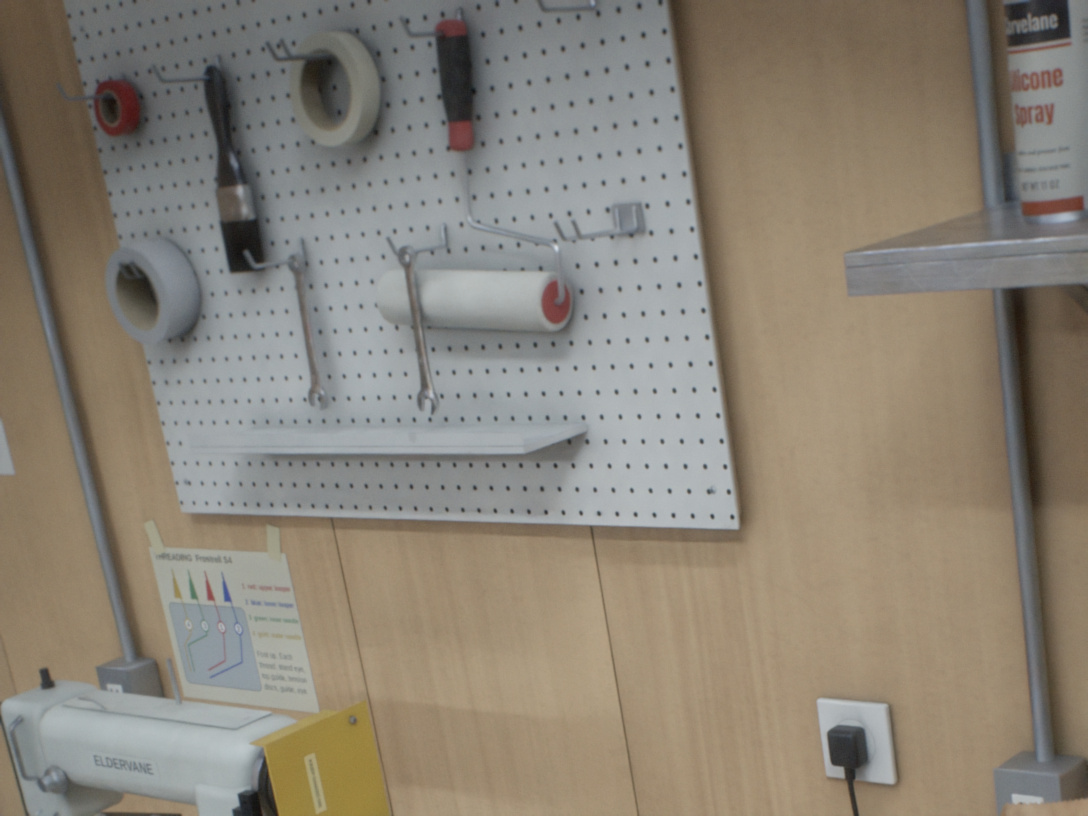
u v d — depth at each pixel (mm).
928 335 1894
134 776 2188
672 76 1944
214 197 2417
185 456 2628
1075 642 1910
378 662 2566
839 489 2020
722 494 2086
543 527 2298
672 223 2005
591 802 2408
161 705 2208
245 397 2511
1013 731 1990
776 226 1958
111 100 2453
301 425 2463
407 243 2243
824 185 1908
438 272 2177
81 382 2755
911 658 2037
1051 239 1505
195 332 2528
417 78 2149
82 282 2676
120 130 2436
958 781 2054
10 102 2639
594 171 2044
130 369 2676
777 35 1883
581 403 2164
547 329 2096
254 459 2542
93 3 2432
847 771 2101
